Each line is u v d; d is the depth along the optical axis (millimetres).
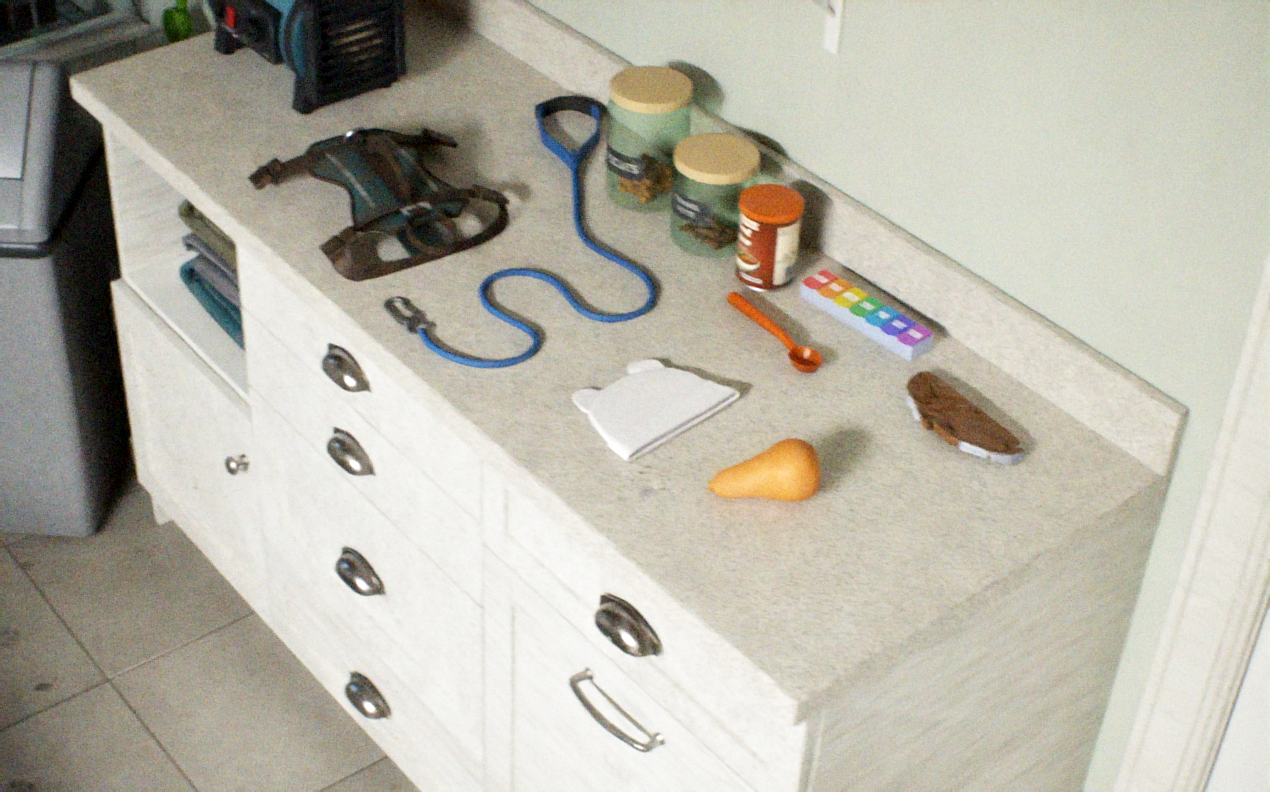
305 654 2987
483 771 2603
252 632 3207
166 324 3009
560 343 2344
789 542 2068
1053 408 2273
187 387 3005
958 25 2208
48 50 3741
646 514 2097
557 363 2311
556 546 2221
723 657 1955
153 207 3060
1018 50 2148
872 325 2355
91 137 3194
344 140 2593
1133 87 2033
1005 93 2188
